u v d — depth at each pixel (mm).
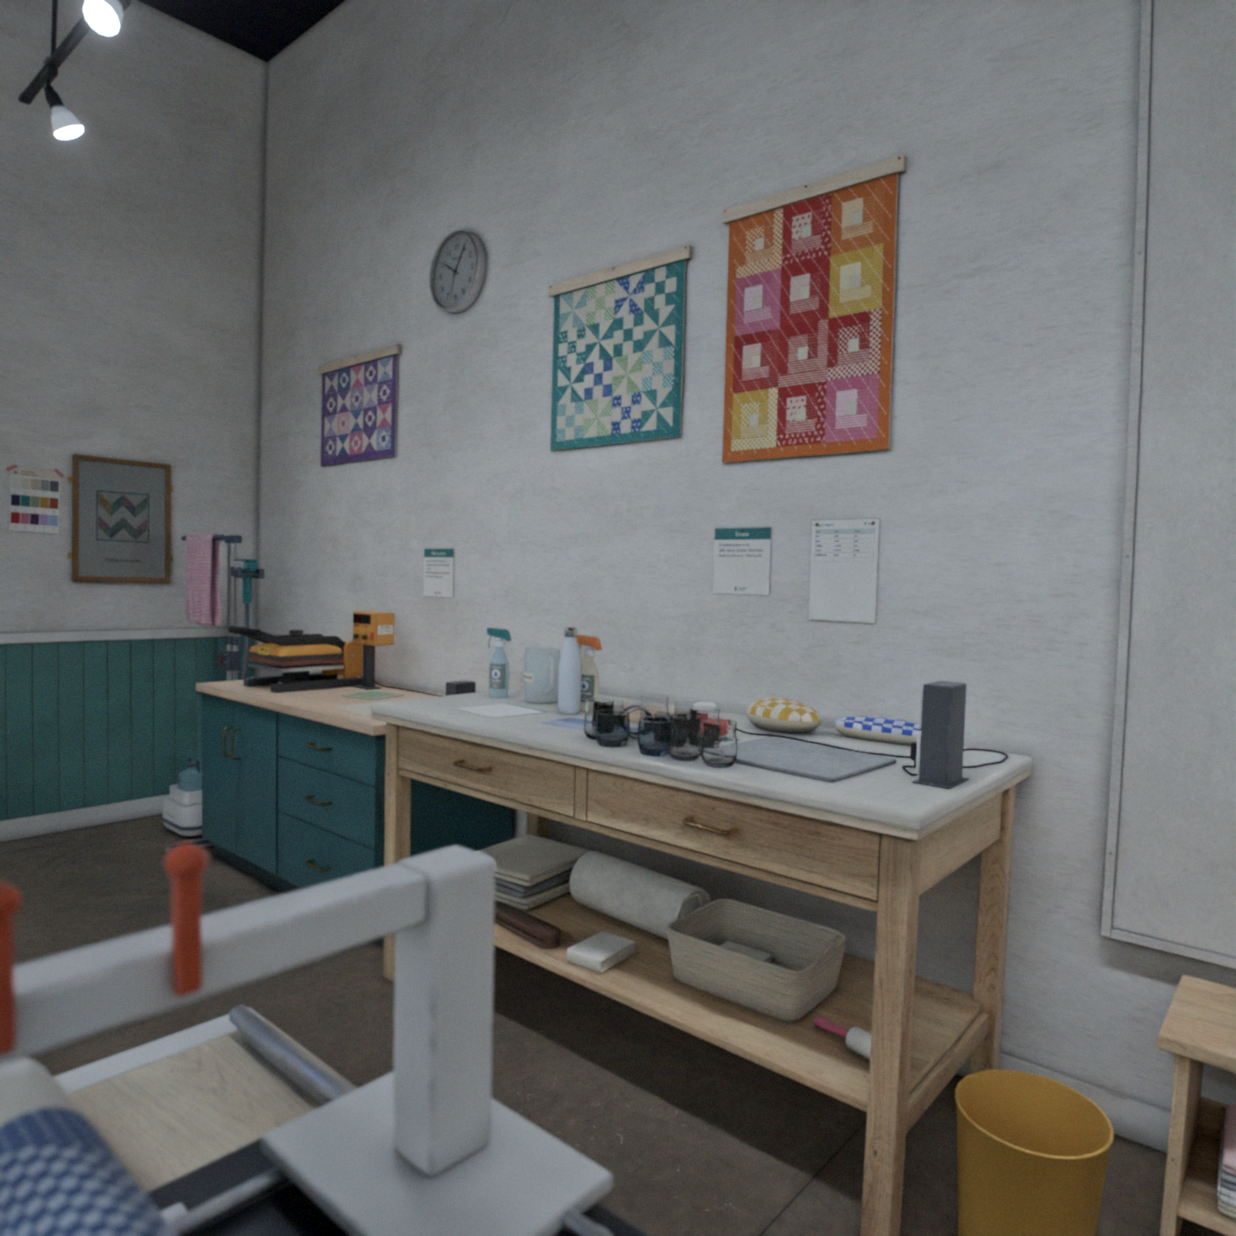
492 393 3463
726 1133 1989
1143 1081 1971
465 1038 620
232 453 4670
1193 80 1832
